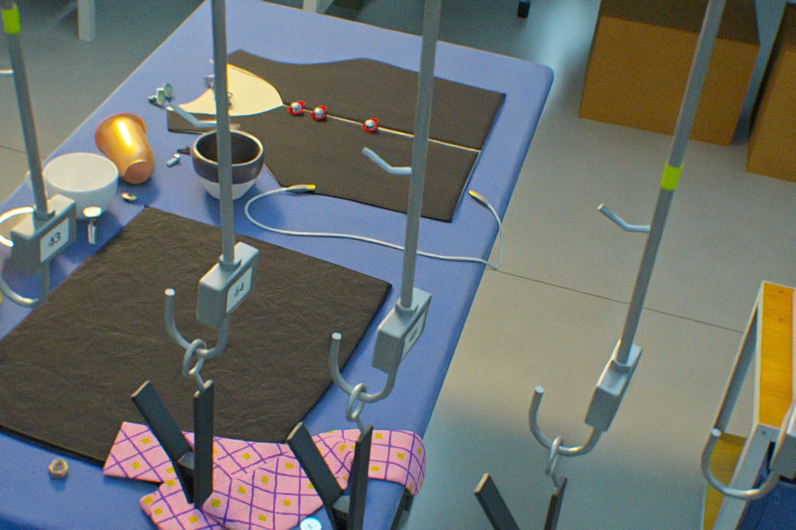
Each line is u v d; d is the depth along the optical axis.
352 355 1.646
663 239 3.645
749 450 2.262
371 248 1.847
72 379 1.533
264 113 2.121
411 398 1.592
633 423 2.981
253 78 2.221
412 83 2.274
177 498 1.383
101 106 2.088
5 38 4.152
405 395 1.595
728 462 2.748
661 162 4.009
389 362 0.806
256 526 1.371
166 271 1.725
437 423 2.900
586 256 3.527
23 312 1.636
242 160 1.935
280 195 1.932
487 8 4.811
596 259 3.521
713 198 3.867
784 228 3.775
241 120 2.093
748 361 2.707
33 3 4.383
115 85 3.987
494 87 2.308
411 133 2.126
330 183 1.971
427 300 0.825
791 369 2.364
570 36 4.696
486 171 2.063
